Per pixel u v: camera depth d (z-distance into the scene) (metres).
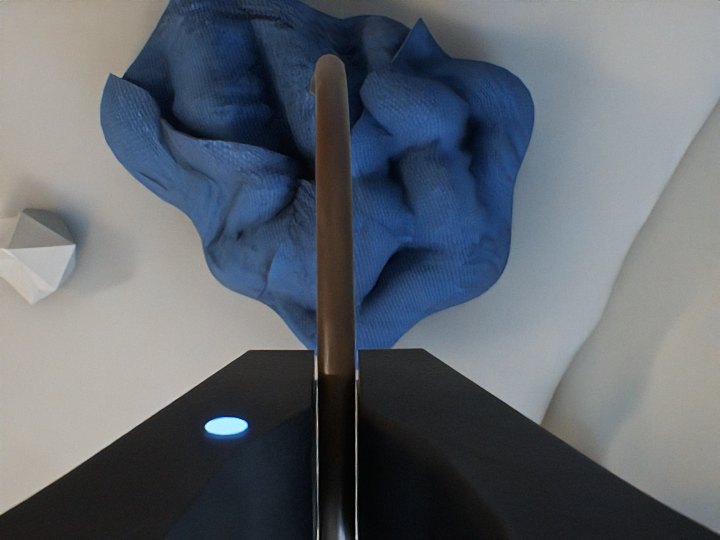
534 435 0.106
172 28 0.348
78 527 0.086
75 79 0.393
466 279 0.344
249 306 0.397
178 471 0.097
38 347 0.393
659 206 0.464
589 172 0.407
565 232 0.407
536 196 0.403
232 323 0.397
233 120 0.318
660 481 0.466
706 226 0.465
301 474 0.114
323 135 0.137
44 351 0.393
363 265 0.325
